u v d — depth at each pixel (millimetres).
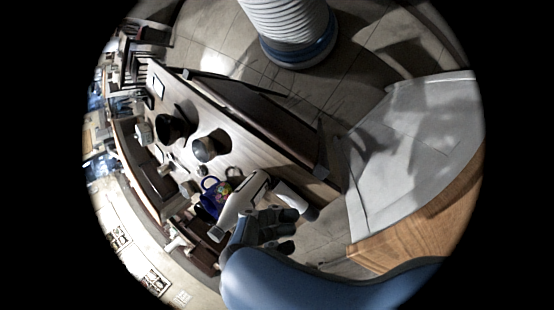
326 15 497
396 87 573
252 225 113
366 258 175
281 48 654
